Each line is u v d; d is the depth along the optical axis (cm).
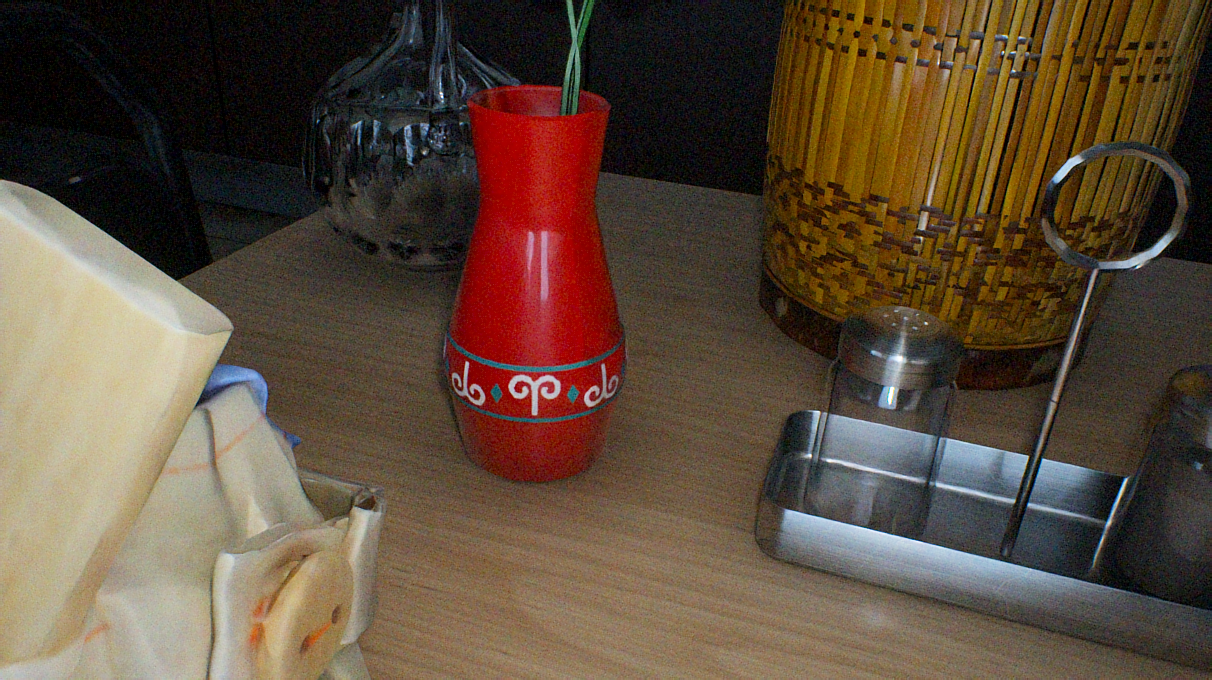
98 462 10.8
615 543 30.2
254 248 51.2
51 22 49.2
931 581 27.9
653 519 31.4
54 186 48.9
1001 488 32.8
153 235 55.6
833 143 38.3
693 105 205.2
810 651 26.3
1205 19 38.1
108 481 10.9
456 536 30.1
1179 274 54.3
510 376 30.1
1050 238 25.5
